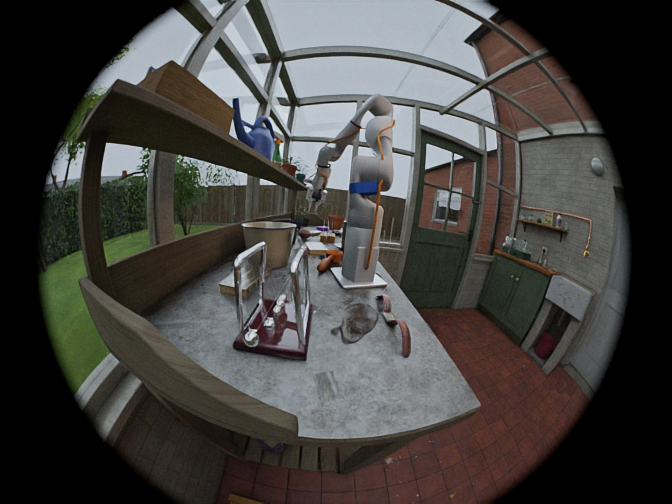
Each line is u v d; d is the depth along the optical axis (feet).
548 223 3.329
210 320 0.789
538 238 4.070
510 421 1.233
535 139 3.106
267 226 1.942
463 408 0.386
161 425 0.482
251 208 2.962
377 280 1.544
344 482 1.059
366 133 1.490
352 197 1.322
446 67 1.984
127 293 0.527
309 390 0.524
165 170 0.909
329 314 1.034
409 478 0.976
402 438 0.354
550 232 3.394
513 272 4.429
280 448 1.144
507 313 4.415
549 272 2.747
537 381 1.778
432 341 0.813
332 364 0.664
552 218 3.094
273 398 0.464
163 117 0.331
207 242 1.394
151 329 0.254
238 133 1.207
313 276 1.572
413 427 0.363
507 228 5.965
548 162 2.827
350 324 0.952
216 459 0.876
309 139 4.597
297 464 1.077
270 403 0.441
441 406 0.425
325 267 1.674
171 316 0.710
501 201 6.252
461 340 4.430
